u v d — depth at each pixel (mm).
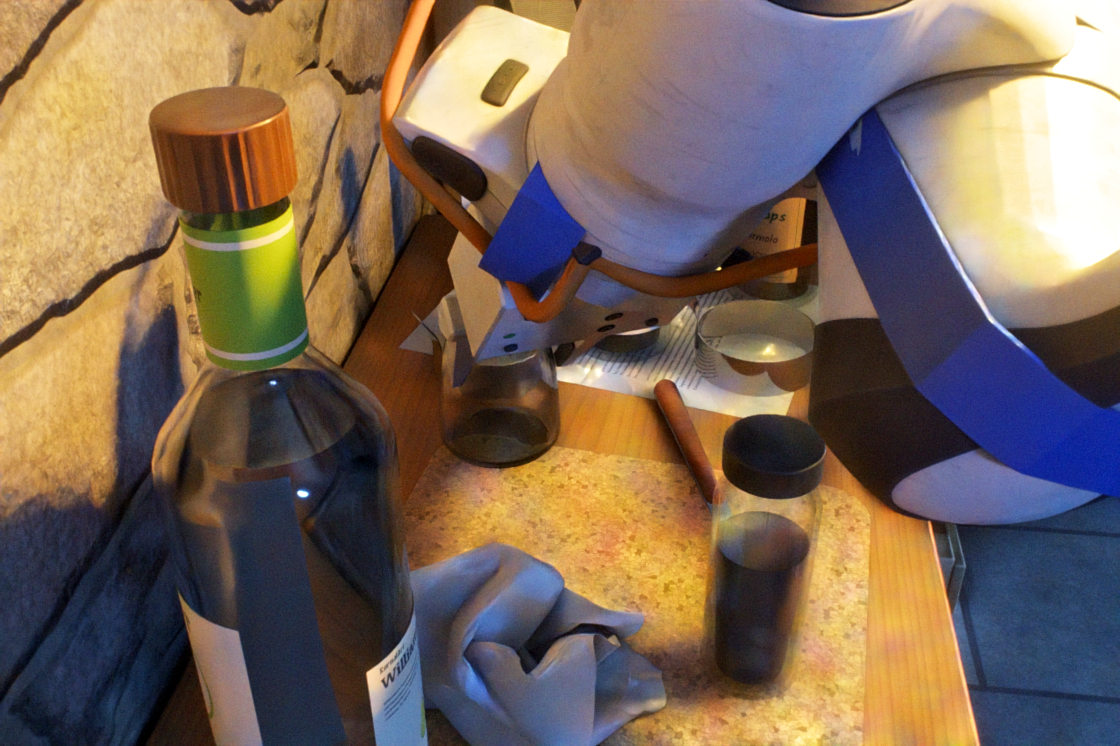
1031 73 323
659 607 553
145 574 497
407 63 420
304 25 649
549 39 424
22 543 401
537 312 399
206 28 522
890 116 335
